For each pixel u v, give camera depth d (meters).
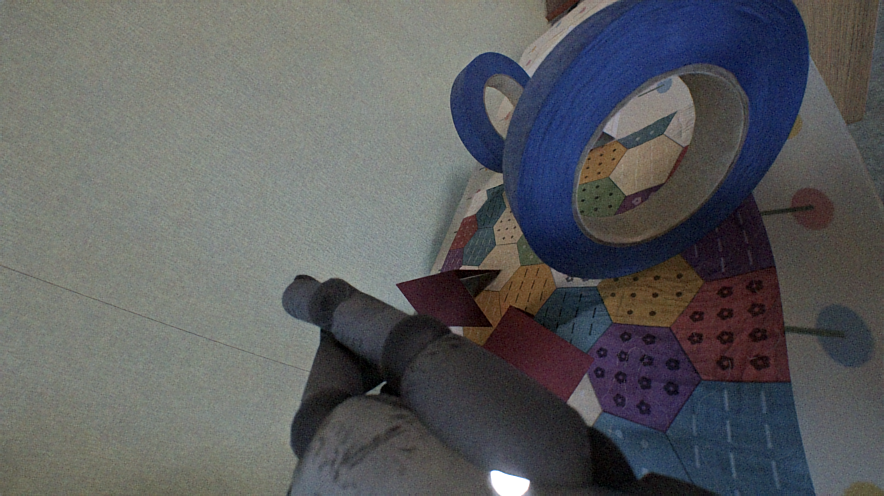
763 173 0.104
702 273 0.119
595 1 0.401
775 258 0.100
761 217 0.110
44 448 0.172
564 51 0.081
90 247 0.205
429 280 0.231
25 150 0.184
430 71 0.477
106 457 0.193
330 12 0.371
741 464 0.079
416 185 0.432
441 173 0.466
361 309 0.073
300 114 0.334
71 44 0.205
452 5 0.537
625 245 0.124
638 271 0.137
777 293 0.094
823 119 0.107
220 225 0.270
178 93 0.255
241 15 0.298
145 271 0.228
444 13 0.519
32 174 0.186
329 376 0.065
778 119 0.088
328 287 0.082
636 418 0.110
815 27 0.507
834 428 0.068
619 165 0.196
